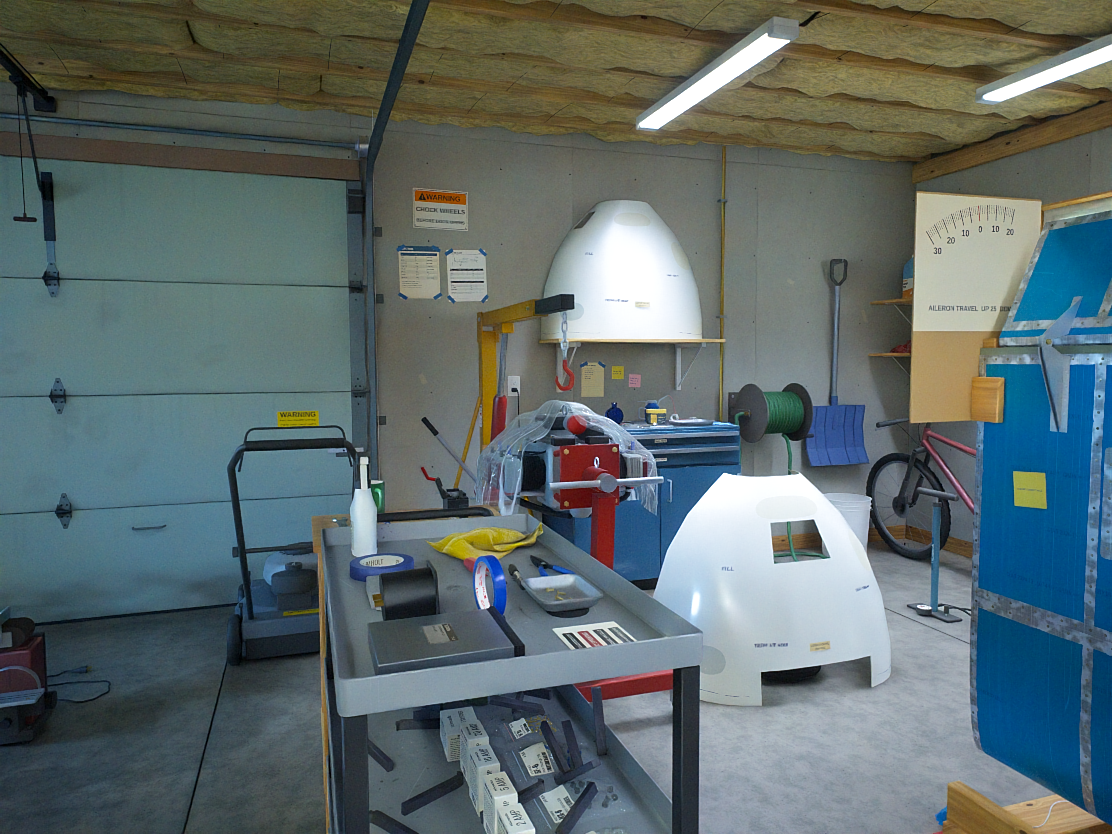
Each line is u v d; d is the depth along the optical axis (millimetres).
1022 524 1665
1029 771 1693
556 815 1151
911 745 2465
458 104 3915
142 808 2140
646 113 3843
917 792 2200
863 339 5069
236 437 3835
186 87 3605
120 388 3657
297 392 3918
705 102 3791
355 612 1221
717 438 4133
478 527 1764
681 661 1002
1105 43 3015
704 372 4708
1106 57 3080
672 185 4555
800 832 2014
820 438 4958
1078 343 1548
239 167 3792
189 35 3105
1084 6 2856
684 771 1020
